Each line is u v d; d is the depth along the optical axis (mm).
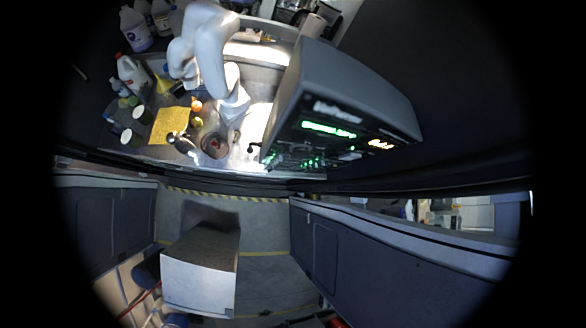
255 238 1312
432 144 217
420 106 247
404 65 274
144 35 252
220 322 719
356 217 541
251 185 1460
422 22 156
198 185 1236
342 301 443
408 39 227
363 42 455
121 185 475
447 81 154
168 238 914
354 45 532
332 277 599
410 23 195
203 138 539
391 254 318
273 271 1252
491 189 68
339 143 290
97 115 226
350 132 227
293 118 193
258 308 993
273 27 611
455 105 148
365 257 424
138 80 340
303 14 560
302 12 537
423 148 244
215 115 588
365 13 383
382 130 207
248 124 642
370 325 228
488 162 77
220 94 351
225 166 556
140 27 200
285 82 205
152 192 879
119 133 295
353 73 167
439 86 179
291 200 1465
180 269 390
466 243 113
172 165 817
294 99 152
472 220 1139
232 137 598
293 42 736
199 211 1166
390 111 182
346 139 259
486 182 82
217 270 474
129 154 357
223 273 480
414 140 230
